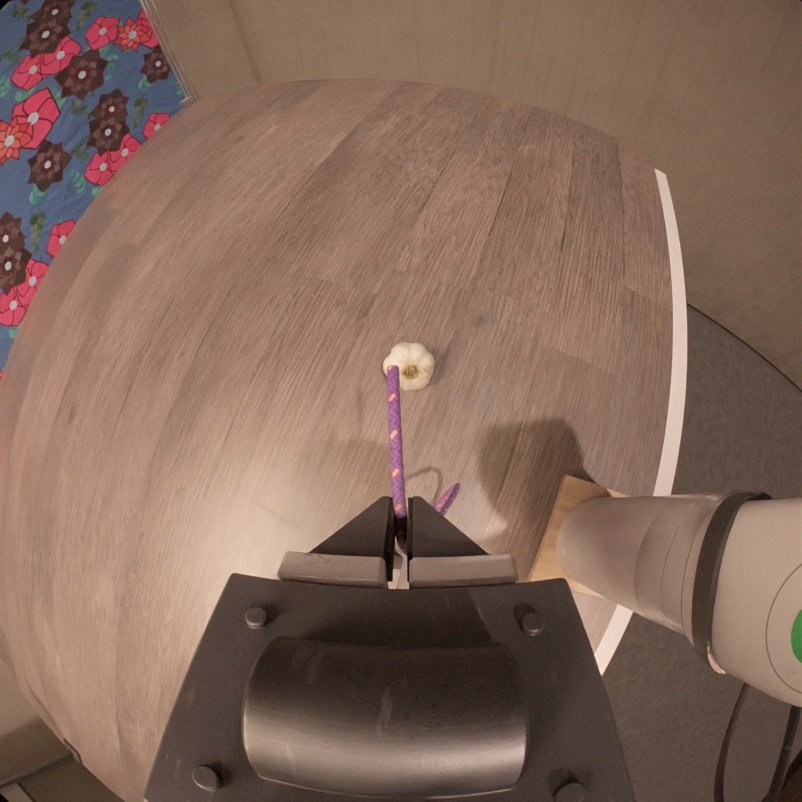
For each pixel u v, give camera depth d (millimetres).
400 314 381
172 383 373
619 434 337
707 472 1089
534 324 372
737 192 619
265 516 331
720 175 617
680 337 366
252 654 59
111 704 242
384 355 369
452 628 69
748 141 416
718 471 1084
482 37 593
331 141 478
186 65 567
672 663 870
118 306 415
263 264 409
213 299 401
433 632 68
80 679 248
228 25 559
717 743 573
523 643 63
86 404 374
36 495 339
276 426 354
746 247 781
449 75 782
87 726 208
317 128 494
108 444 357
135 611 298
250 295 398
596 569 215
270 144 490
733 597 78
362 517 126
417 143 465
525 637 65
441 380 360
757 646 53
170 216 458
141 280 423
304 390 363
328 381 364
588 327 369
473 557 98
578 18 398
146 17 240
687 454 1117
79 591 299
